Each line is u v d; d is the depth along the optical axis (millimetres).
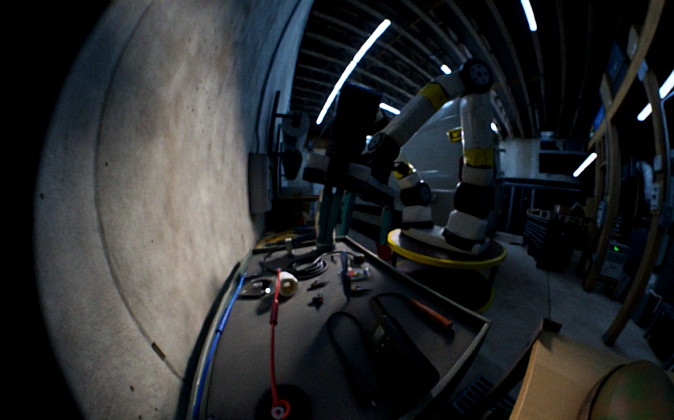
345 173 209
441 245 541
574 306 1099
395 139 371
